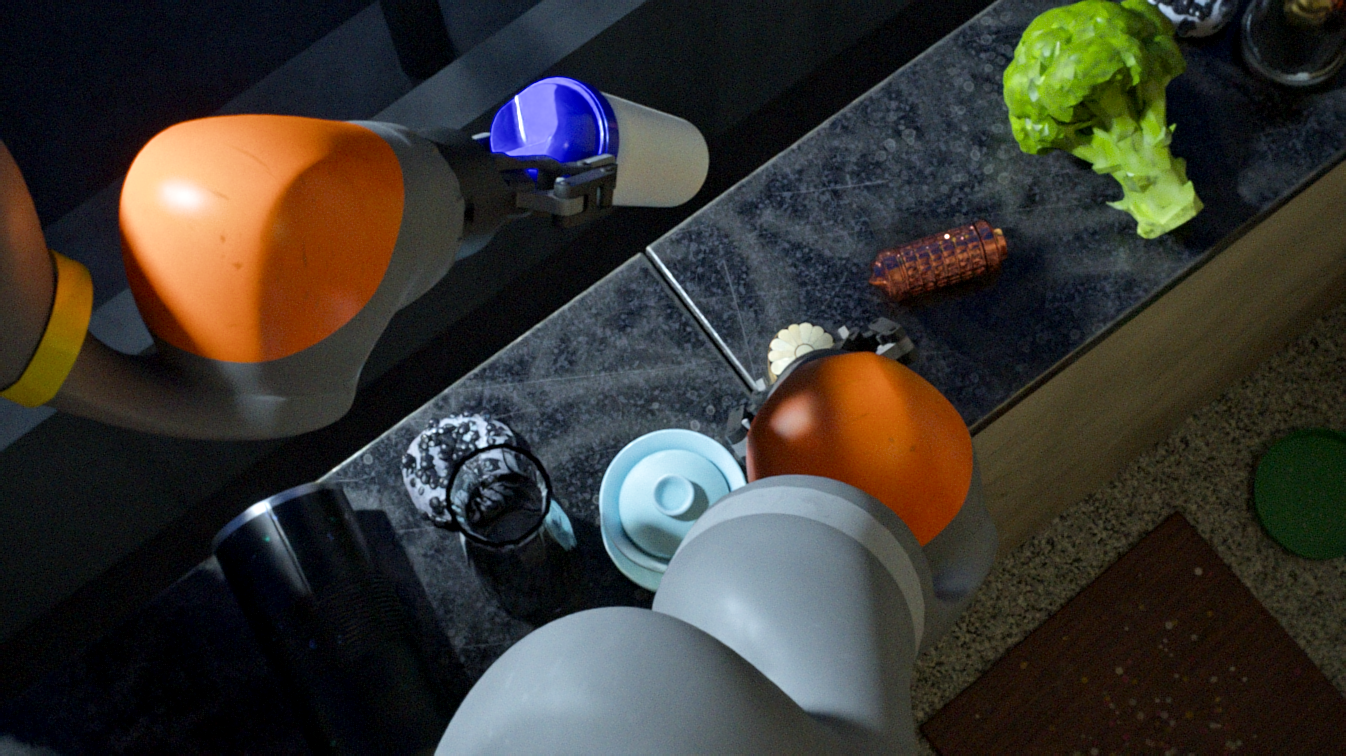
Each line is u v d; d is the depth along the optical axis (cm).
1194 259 186.9
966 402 184.5
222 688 180.6
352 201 125.1
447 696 174.1
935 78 191.6
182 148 122.9
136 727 180.0
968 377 185.0
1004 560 272.5
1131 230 187.7
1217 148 189.3
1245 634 268.1
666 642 113.0
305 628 171.7
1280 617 269.7
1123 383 225.7
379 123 136.1
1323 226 225.8
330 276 123.9
